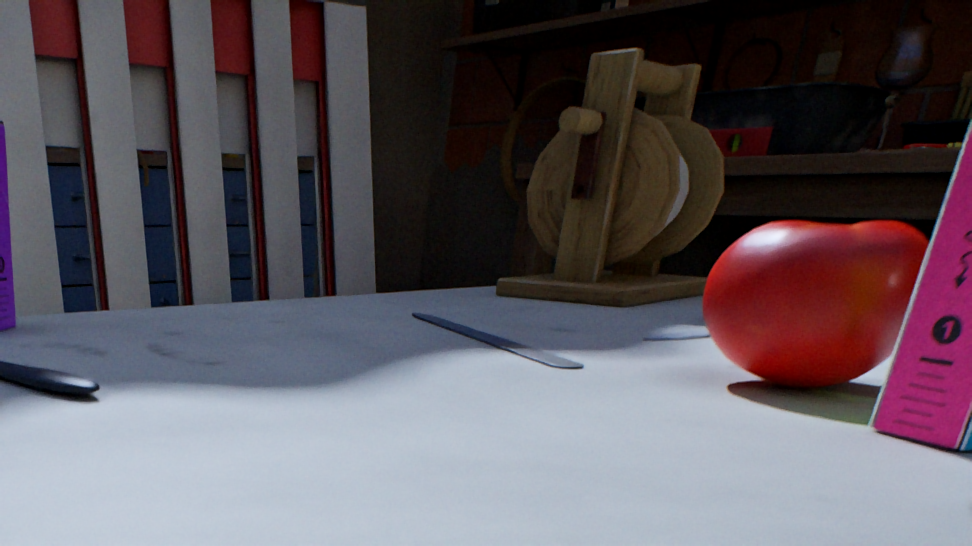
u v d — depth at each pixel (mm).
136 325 446
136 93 610
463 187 2946
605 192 552
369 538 168
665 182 534
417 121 2951
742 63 2160
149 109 617
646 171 541
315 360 354
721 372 337
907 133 1682
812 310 278
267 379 316
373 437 240
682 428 253
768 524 178
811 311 278
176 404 276
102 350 372
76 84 588
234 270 2268
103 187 588
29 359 350
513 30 2406
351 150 687
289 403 279
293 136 658
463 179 2940
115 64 579
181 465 213
